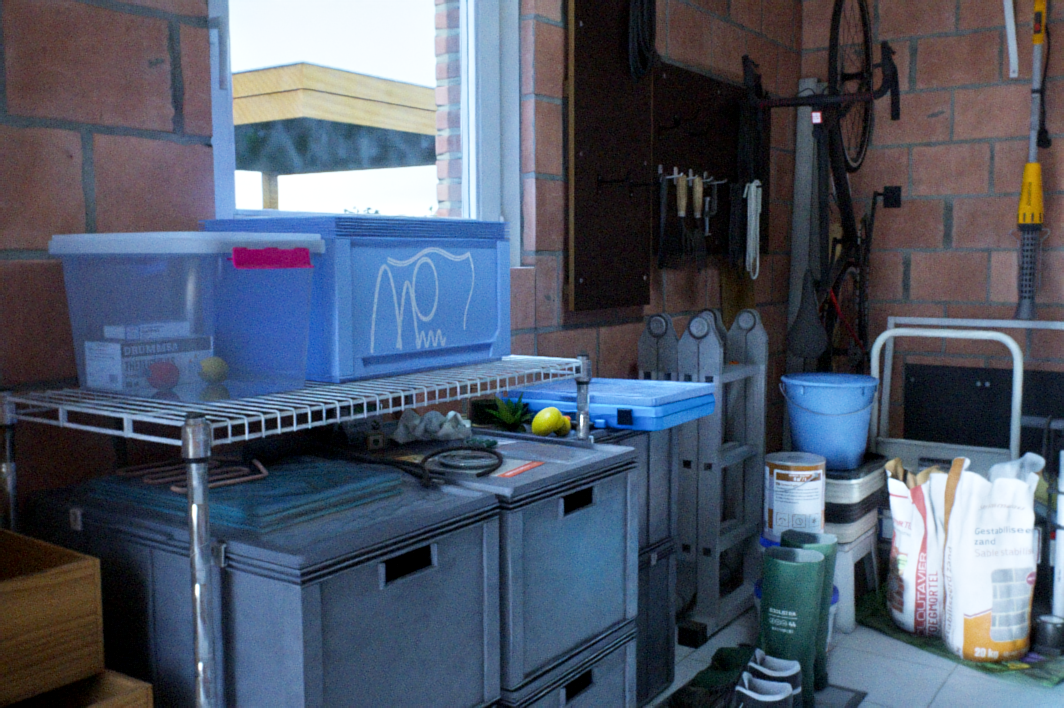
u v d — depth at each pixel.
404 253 1.722
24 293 1.545
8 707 1.474
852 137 4.030
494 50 2.607
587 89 2.739
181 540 1.343
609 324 2.985
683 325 3.379
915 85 3.882
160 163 1.725
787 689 2.177
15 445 1.547
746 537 3.242
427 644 1.434
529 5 2.595
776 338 4.061
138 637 1.428
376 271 1.670
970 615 2.731
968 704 2.506
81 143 1.607
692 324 2.909
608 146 2.844
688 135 3.243
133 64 1.675
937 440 3.924
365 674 1.332
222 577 1.306
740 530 3.126
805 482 2.706
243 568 1.287
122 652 1.454
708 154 3.369
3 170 1.508
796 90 4.096
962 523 2.739
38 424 1.575
